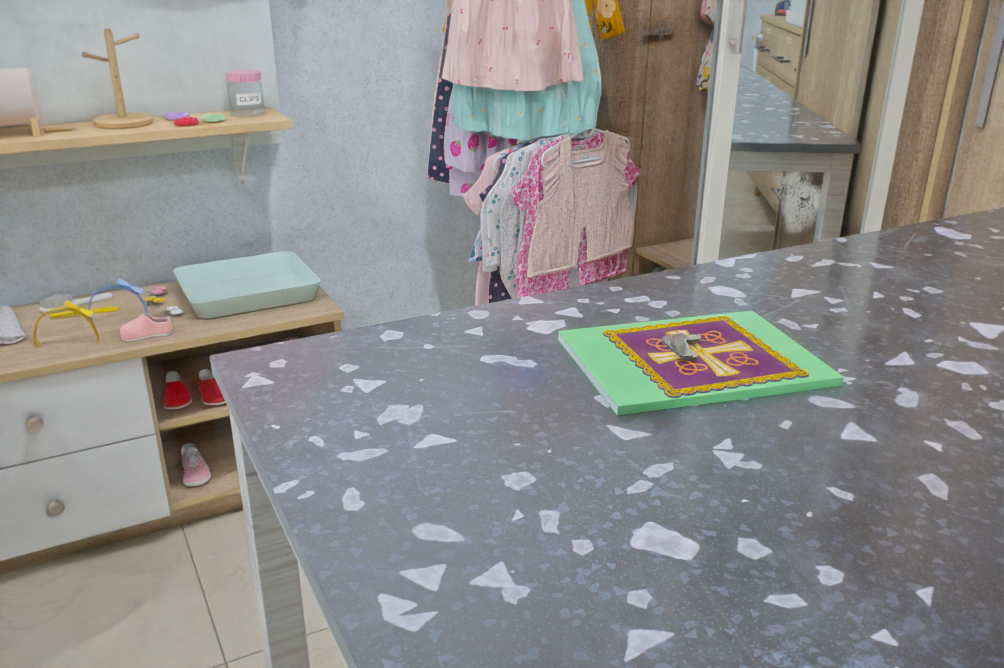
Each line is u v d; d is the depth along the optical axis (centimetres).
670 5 230.9
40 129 166.8
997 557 59.0
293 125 198.4
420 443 72.3
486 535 61.0
